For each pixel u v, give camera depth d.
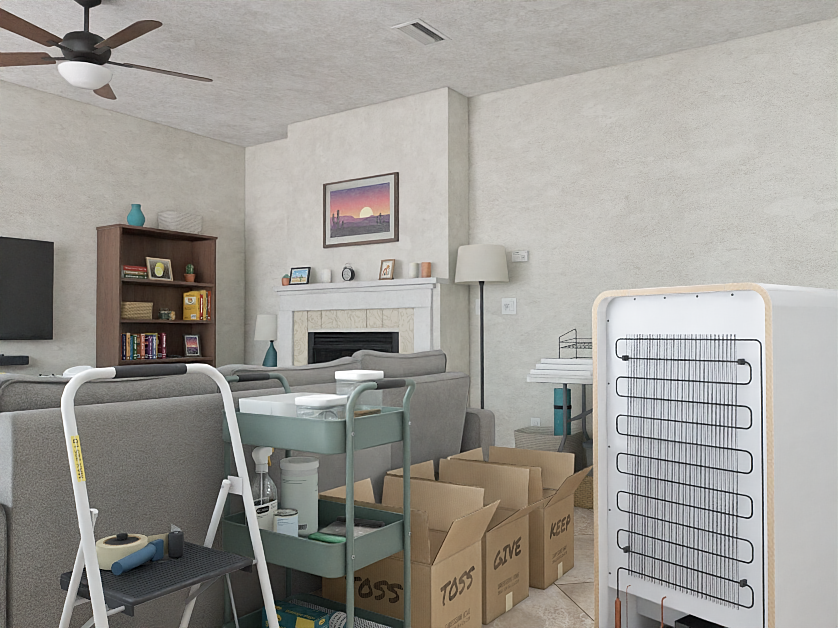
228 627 1.945
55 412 1.664
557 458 2.983
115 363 5.181
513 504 2.632
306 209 5.751
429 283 4.873
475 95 5.186
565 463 2.960
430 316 4.868
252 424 1.850
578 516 3.716
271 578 2.200
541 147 4.885
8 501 1.569
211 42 4.214
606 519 2.106
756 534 1.741
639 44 4.261
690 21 3.940
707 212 4.251
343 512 2.093
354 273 5.350
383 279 5.128
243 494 1.652
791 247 3.987
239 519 1.986
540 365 4.120
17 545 1.566
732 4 3.731
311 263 5.708
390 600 2.078
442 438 3.171
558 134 4.814
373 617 2.021
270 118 5.726
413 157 5.149
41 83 4.880
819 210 3.910
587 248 4.681
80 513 1.328
